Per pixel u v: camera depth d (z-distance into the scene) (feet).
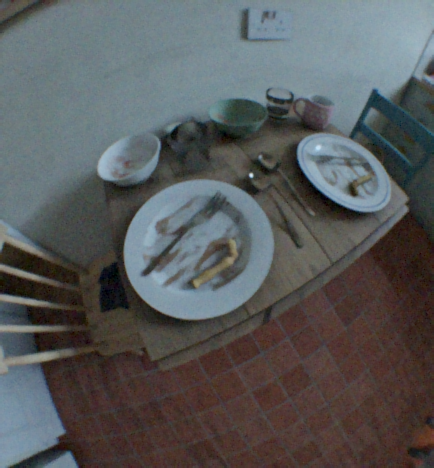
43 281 1.368
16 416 1.222
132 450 1.888
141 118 1.411
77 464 1.493
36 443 1.150
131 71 1.039
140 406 2.364
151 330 0.901
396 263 3.402
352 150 1.431
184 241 1.108
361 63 1.704
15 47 0.438
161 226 1.158
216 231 1.131
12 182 1.070
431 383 2.001
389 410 1.978
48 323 2.967
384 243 3.647
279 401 2.414
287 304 1.019
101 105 1.130
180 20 0.860
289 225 1.143
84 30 0.629
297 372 2.638
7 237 1.068
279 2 0.903
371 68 1.820
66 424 1.944
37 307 3.102
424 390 1.978
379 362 2.504
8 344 1.990
